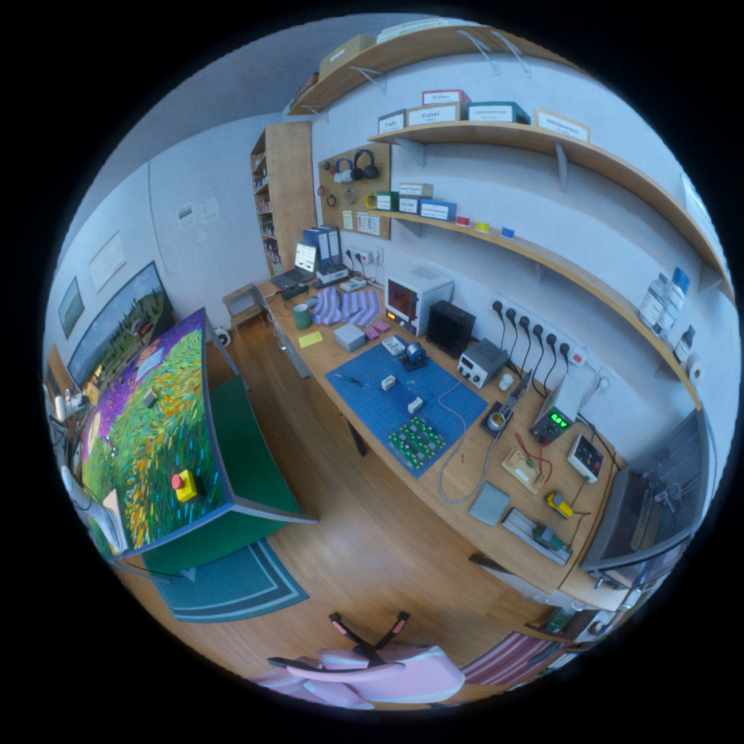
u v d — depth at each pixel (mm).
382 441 571
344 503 1038
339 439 1337
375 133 596
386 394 674
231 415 1150
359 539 885
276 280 1319
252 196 1421
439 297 812
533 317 601
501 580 582
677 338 159
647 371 299
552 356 631
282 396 1559
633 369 352
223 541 566
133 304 912
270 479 900
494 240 438
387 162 670
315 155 970
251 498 801
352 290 1170
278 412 1454
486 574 672
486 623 382
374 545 863
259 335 2109
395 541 883
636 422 361
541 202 390
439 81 219
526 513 392
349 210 1057
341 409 646
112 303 612
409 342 864
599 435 514
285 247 1397
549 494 405
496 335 806
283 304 1099
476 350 702
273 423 1385
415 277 798
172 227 929
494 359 673
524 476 464
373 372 749
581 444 472
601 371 465
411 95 335
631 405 378
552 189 333
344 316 966
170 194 660
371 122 552
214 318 1918
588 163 159
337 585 655
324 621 439
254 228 1691
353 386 705
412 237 875
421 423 584
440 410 642
